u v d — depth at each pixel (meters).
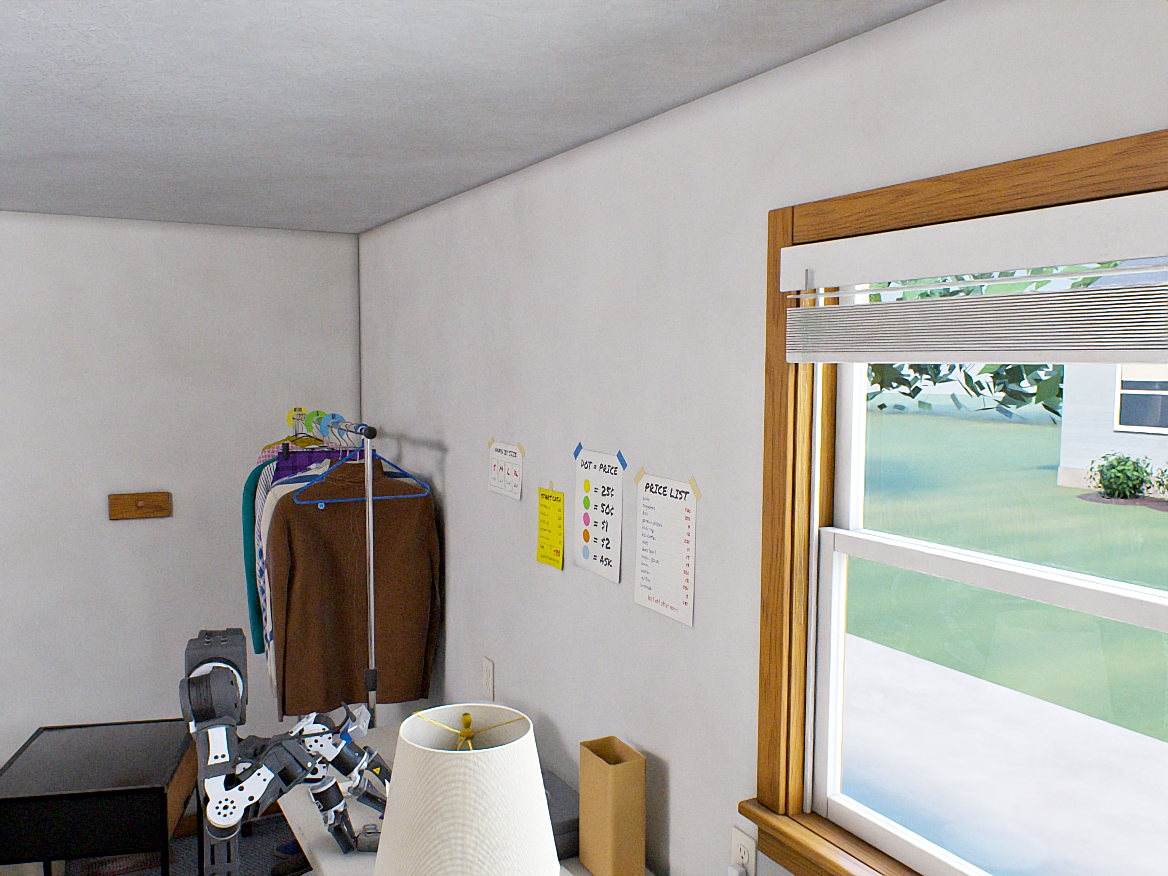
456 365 3.024
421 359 3.304
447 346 3.086
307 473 3.046
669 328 1.986
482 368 2.845
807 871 1.652
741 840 1.825
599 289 2.231
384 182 2.767
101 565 3.558
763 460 1.713
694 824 1.968
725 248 1.814
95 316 3.490
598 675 2.296
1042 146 1.235
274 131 2.156
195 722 1.785
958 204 1.332
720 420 1.846
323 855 2.128
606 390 2.218
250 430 3.767
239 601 3.794
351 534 3.032
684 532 1.961
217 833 1.691
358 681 3.099
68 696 3.539
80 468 3.503
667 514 2.014
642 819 2.012
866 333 1.460
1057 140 1.216
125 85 1.799
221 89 1.823
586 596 2.335
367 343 3.851
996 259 1.246
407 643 3.103
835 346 1.585
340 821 2.100
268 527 2.994
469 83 1.775
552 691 2.513
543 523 2.522
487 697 2.896
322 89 1.819
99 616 3.567
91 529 3.534
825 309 1.534
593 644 2.313
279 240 3.766
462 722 1.435
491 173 2.626
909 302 1.393
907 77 1.422
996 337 1.261
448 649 3.171
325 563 2.998
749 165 1.745
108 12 1.421
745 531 1.791
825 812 1.696
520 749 1.391
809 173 1.610
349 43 1.554
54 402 3.450
